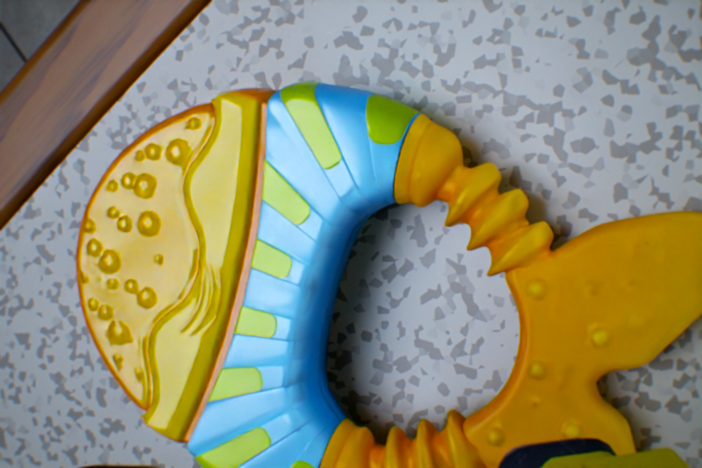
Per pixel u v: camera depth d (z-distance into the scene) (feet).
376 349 0.738
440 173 0.665
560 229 0.690
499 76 0.703
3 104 0.851
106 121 0.816
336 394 0.750
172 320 0.704
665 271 0.633
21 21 3.867
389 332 0.735
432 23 0.719
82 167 0.825
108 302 0.720
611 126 0.676
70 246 0.831
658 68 0.664
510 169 0.701
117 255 0.716
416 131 0.666
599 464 0.366
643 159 0.669
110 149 0.815
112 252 0.716
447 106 0.716
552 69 0.690
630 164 0.672
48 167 0.839
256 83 0.768
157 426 0.711
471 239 0.663
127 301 0.715
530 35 0.694
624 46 0.672
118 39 0.808
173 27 0.793
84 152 0.824
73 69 0.824
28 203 0.846
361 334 0.742
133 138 0.807
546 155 0.692
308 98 0.670
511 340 0.703
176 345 0.704
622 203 0.675
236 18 0.773
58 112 0.830
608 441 0.647
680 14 0.658
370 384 0.741
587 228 0.684
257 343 0.688
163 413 0.709
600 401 0.656
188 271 0.701
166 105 0.796
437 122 0.719
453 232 0.717
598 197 0.681
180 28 0.794
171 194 0.702
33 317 0.846
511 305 0.703
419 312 0.726
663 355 0.667
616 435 0.646
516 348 0.702
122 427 0.817
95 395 0.826
